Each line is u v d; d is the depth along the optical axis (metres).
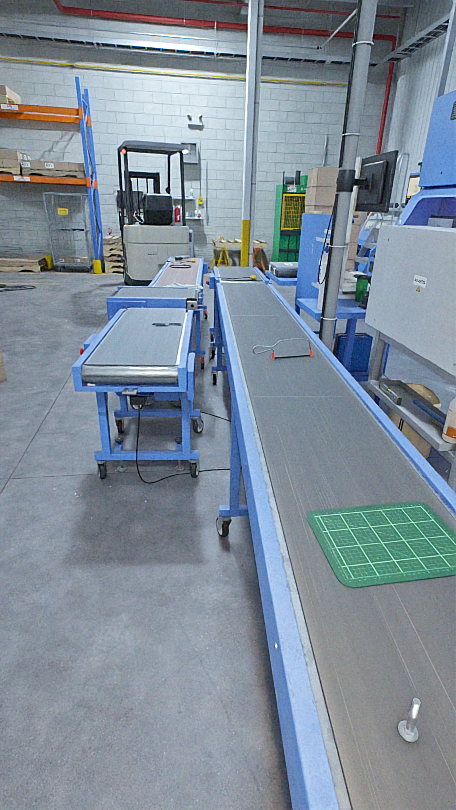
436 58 8.639
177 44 8.988
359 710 0.609
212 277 4.347
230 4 8.501
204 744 1.337
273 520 0.959
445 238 1.675
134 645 1.622
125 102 9.650
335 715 0.602
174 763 1.292
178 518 2.274
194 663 1.564
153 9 9.089
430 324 1.784
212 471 2.683
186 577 1.918
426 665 0.672
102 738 1.346
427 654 0.688
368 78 10.072
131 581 1.891
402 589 0.802
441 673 0.661
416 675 0.657
